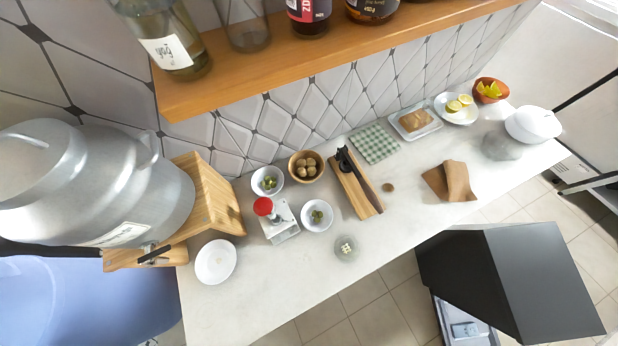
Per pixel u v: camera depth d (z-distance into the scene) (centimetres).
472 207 56.4
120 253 32.9
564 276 69.9
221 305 47.0
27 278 57.2
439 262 103.4
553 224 75.2
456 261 90.7
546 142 65.7
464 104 68.6
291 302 47.0
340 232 54.0
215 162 50.9
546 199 146.8
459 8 27.9
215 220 36.6
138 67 26.8
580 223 138.5
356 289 123.3
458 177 57.7
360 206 55.1
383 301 120.2
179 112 21.1
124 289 81.4
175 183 31.7
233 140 47.1
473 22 50.8
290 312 46.1
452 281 94.9
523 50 132.5
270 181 58.3
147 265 29.3
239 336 44.3
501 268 70.7
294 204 57.8
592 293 120.0
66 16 20.4
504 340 110.9
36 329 54.5
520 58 135.5
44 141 20.3
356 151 65.6
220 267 50.1
